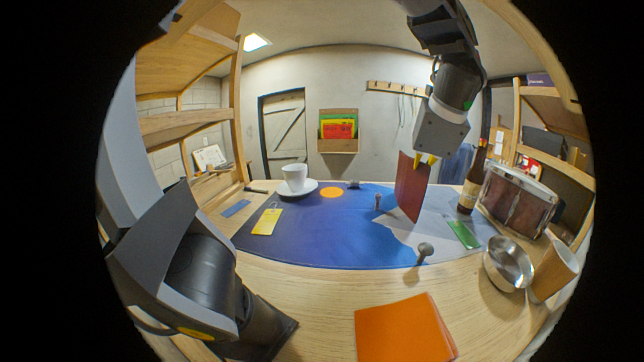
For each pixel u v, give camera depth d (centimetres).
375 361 7.2
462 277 16.2
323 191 47.7
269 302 14.2
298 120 143.1
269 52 87.9
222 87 107.7
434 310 12.1
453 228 28.2
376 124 133.3
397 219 33.6
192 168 95.7
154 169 43.4
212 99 101.3
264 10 27.6
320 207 38.6
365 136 139.6
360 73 109.8
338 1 32.9
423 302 13.8
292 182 42.5
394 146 142.1
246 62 91.5
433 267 19.8
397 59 98.3
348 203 40.7
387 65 103.1
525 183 16.5
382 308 13.9
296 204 39.7
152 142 18.2
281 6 29.1
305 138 152.4
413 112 123.9
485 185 33.3
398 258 22.7
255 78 108.8
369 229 30.5
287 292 16.4
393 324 11.5
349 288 17.9
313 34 72.5
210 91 92.6
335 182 54.9
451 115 12.8
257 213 34.5
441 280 17.0
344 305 15.3
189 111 19.5
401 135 136.3
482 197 36.3
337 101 124.7
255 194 45.0
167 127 13.4
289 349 8.4
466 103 10.4
